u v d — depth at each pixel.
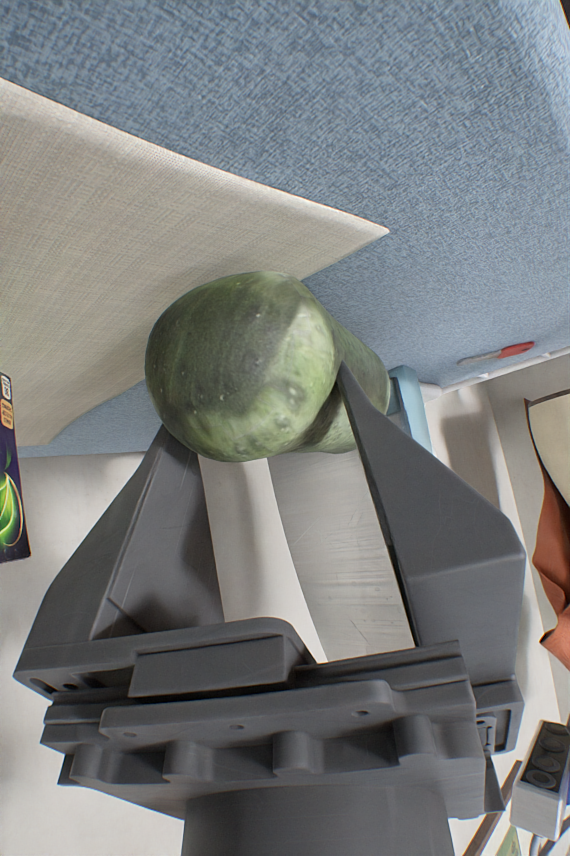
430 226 0.124
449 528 0.077
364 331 0.203
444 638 0.085
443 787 0.077
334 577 0.294
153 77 0.064
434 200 0.112
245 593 0.527
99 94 0.065
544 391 1.239
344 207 0.109
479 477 1.139
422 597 0.075
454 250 0.141
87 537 0.108
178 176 0.086
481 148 0.094
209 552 0.141
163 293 0.133
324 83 0.072
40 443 0.286
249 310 0.104
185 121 0.074
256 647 0.073
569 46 0.075
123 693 0.081
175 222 0.100
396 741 0.063
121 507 0.112
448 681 0.065
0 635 0.339
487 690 0.098
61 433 0.278
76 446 0.325
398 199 0.109
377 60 0.068
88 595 0.093
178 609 0.115
